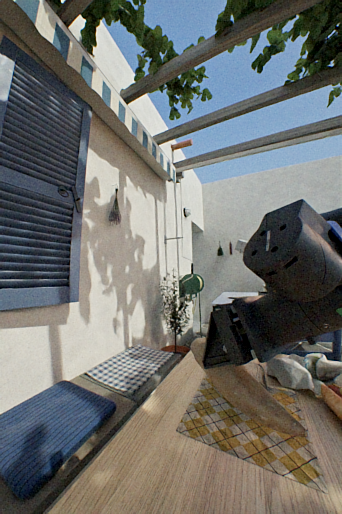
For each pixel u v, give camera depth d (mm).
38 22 679
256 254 151
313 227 134
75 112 955
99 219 1246
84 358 1059
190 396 434
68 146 917
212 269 3852
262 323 190
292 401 394
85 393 784
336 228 142
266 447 284
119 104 1180
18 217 721
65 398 745
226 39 1031
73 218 918
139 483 235
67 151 911
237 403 205
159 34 1161
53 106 847
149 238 1859
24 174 731
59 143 883
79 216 948
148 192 1886
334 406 332
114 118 1271
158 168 1946
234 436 310
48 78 822
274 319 180
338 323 143
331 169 2934
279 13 892
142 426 340
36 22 671
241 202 3673
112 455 277
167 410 385
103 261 1263
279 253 126
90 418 636
